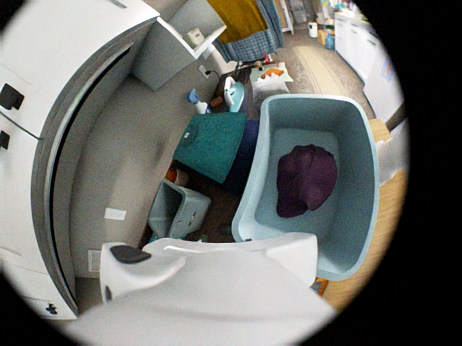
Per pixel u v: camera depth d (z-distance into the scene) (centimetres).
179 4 20.0
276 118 23.6
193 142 37.4
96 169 32.9
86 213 28.9
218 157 27.5
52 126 6.8
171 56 23.4
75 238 22.0
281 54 120.2
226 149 26.6
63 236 13.1
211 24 32.2
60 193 14.0
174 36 16.4
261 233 15.3
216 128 32.3
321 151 11.7
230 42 47.6
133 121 41.5
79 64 6.2
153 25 13.2
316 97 10.5
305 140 18.6
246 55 52.7
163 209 31.3
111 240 36.5
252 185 16.8
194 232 31.9
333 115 8.9
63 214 16.0
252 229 17.0
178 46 19.4
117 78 25.2
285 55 111.7
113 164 38.0
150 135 48.3
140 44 18.5
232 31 35.2
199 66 61.7
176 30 40.8
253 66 56.0
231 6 18.7
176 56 23.0
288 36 104.7
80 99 10.6
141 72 33.7
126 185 43.0
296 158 16.5
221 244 9.6
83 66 7.1
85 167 29.5
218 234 26.3
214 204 32.5
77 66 6.1
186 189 32.2
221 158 26.7
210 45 63.9
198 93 65.3
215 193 34.2
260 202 22.7
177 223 21.8
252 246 7.2
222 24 30.1
